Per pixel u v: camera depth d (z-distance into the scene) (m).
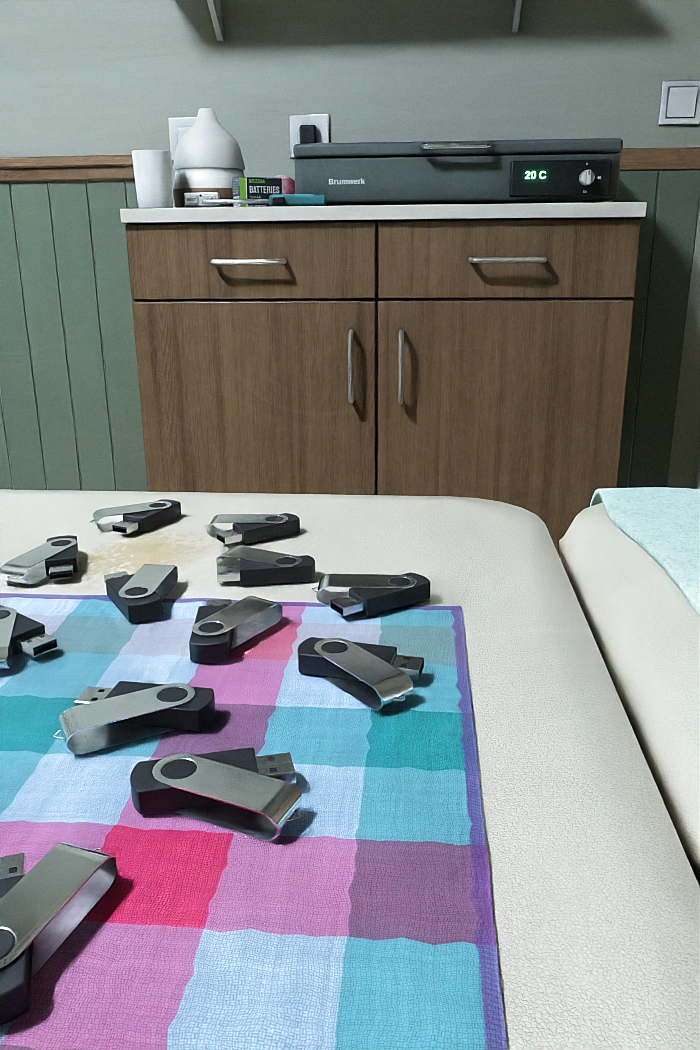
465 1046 0.193
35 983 0.211
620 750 0.312
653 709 0.360
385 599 0.414
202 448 1.703
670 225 1.797
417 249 1.548
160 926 0.228
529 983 0.211
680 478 1.970
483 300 1.569
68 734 0.301
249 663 0.369
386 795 0.281
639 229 1.505
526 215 1.502
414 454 1.670
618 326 1.560
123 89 1.809
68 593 0.447
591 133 1.758
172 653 0.378
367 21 1.729
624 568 0.481
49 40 1.791
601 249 1.521
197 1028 0.198
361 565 0.481
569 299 1.571
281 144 1.817
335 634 0.395
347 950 0.220
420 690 0.346
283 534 0.526
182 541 0.522
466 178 1.567
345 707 0.334
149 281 1.608
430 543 0.515
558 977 0.213
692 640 0.391
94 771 0.294
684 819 0.305
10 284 1.958
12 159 1.852
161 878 0.245
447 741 0.311
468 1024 0.199
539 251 1.531
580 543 0.538
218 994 0.207
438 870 0.247
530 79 1.737
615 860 0.254
